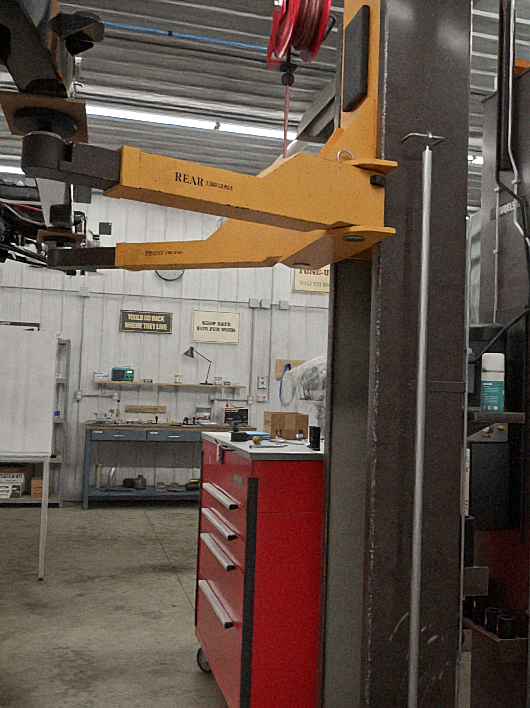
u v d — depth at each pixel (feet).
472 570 6.889
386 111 6.701
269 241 7.945
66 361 25.535
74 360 27.192
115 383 27.563
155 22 14.802
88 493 25.180
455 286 6.826
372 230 6.198
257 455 8.309
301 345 29.537
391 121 6.711
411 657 6.355
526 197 8.859
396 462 6.610
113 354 27.580
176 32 14.764
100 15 14.582
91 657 11.716
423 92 6.807
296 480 8.440
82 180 5.082
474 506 8.626
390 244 6.667
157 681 10.864
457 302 6.826
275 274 29.336
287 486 8.409
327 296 29.902
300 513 8.439
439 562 6.688
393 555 6.571
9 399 15.960
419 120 6.786
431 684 6.626
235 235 8.092
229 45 15.686
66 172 4.912
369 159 6.219
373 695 6.476
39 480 25.489
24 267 26.786
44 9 4.138
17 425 15.972
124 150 5.068
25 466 26.264
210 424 26.328
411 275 6.711
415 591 6.371
